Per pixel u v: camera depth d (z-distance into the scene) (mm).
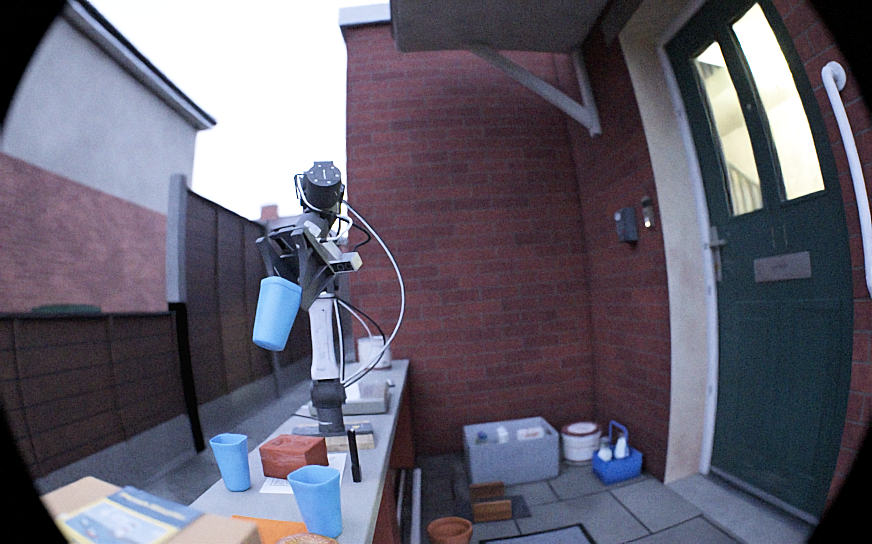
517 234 2426
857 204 540
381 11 2454
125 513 203
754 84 1073
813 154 2560
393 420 1115
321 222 677
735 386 1323
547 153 2471
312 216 673
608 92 1849
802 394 918
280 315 582
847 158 549
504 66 2027
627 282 1913
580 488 1638
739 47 1088
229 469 599
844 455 522
